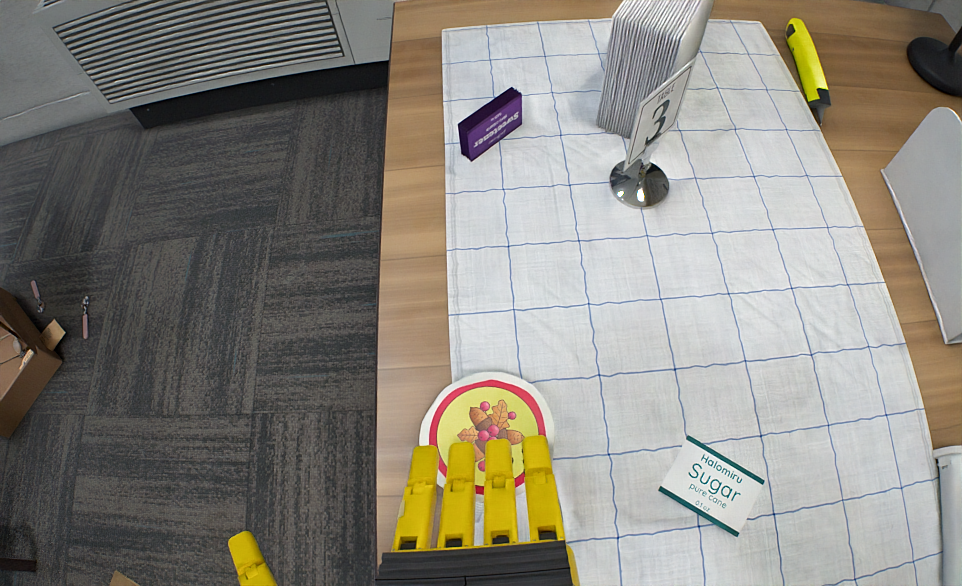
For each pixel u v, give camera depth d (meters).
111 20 1.136
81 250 1.409
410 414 0.374
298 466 1.104
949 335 0.353
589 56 0.512
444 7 0.565
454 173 0.459
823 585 0.297
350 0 1.197
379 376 0.388
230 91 1.509
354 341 1.217
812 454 0.335
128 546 1.041
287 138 1.505
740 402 0.357
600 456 0.351
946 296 0.356
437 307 0.407
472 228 0.434
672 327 0.385
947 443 0.324
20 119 1.588
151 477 1.109
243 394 1.182
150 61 1.276
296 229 1.362
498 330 0.395
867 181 0.429
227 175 1.467
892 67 0.493
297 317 1.254
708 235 0.415
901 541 0.300
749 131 0.458
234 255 1.345
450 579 0.183
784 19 0.531
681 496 0.331
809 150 0.446
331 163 1.447
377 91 1.556
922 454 0.323
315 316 1.252
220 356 1.227
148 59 1.273
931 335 0.362
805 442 0.339
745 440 0.345
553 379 0.376
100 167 1.550
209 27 1.211
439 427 0.357
